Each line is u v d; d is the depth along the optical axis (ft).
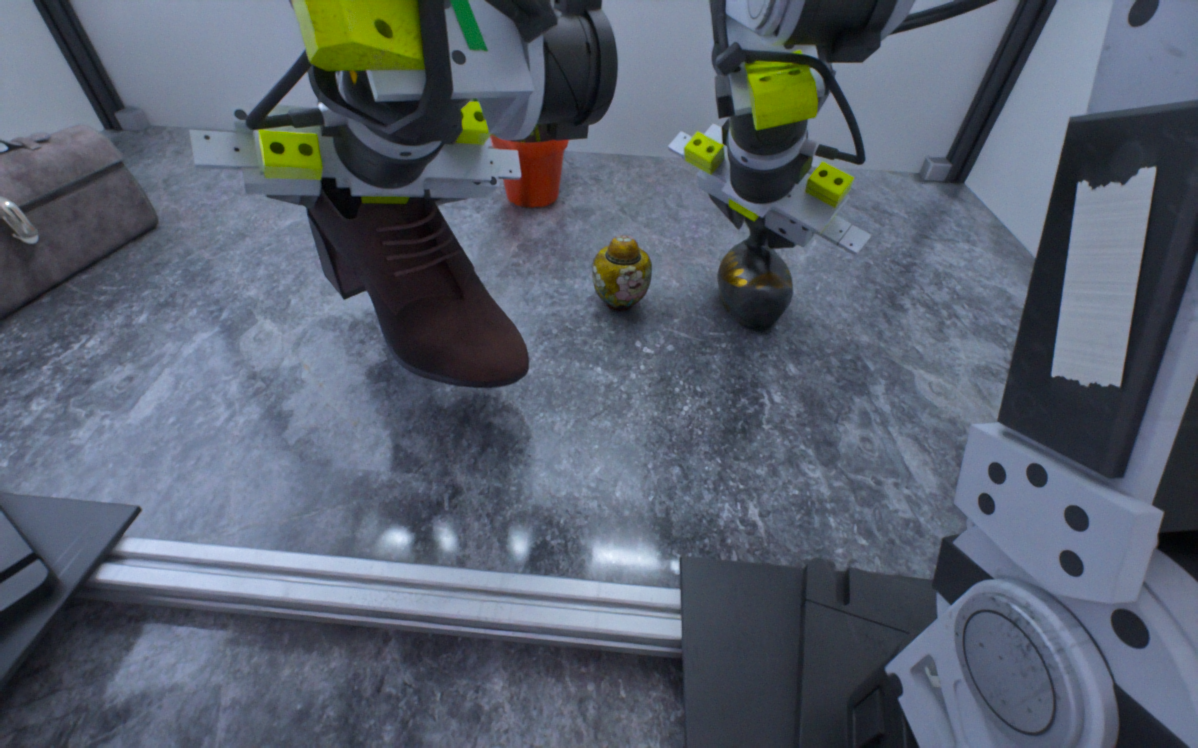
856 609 1.011
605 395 1.606
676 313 1.905
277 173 1.030
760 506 1.345
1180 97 0.387
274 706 1.005
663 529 1.291
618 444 1.474
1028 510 0.499
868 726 0.786
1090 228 0.437
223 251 2.111
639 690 1.041
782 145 1.320
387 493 1.342
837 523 1.316
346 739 0.971
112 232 2.048
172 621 1.108
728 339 1.810
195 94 2.880
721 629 1.010
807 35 1.009
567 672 1.060
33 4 2.562
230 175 2.592
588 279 2.042
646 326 1.848
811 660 0.944
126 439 1.440
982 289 2.067
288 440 1.452
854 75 2.561
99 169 1.961
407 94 0.777
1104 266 0.428
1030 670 0.493
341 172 1.109
